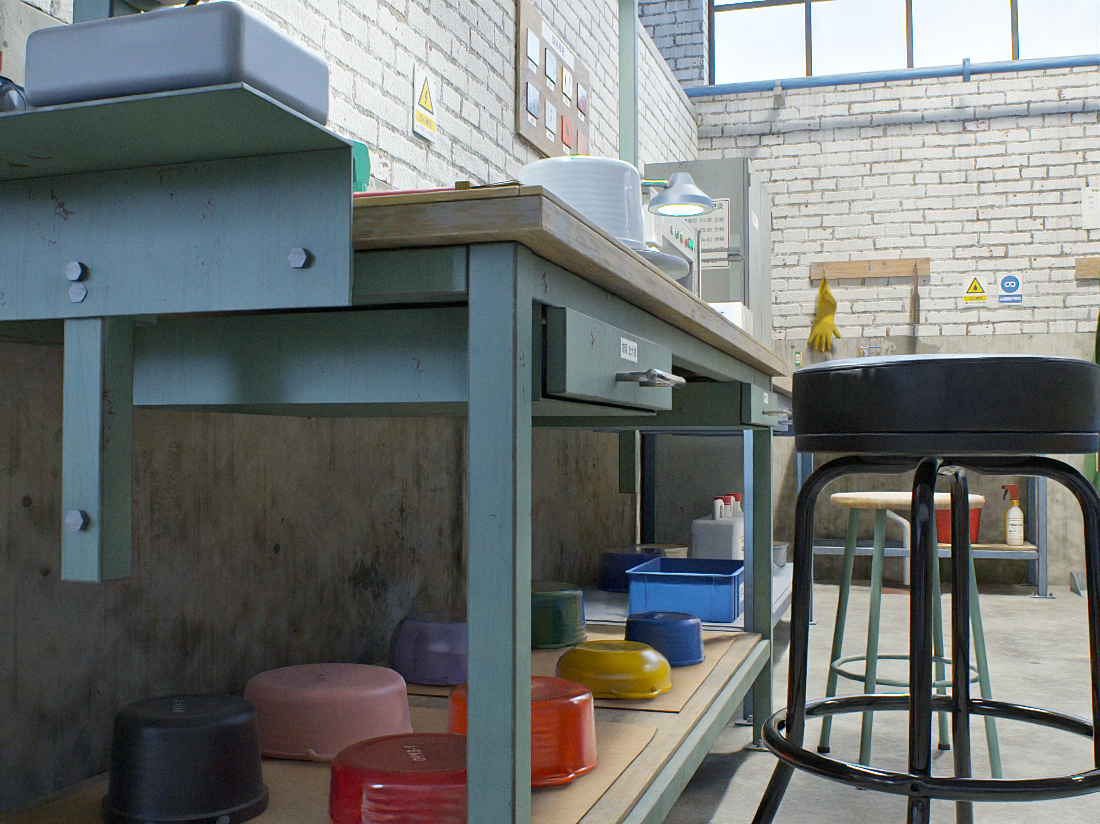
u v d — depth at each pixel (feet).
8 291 2.978
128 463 2.999
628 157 8.744
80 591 4.759
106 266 2.884
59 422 4.650
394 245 2.907
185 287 2.810
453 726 4.587
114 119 2.445
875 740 8.267
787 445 18.796
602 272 3.356
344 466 7.054
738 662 7.000
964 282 18.017
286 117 2.442
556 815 4.038
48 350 4.591
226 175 2.785
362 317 3.181
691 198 8.094
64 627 4.663
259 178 2.756
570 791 4.324
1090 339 17.441
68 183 2.930
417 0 8.176
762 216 16.000
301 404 3.310
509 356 2.816
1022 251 17.791
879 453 4.011
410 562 7.983
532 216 2.705
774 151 19.014
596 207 5.438
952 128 18.162
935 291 18.173
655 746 5.027
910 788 3.780
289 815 4.015
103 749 4.880
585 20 12.546
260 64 2.361
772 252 18.976
